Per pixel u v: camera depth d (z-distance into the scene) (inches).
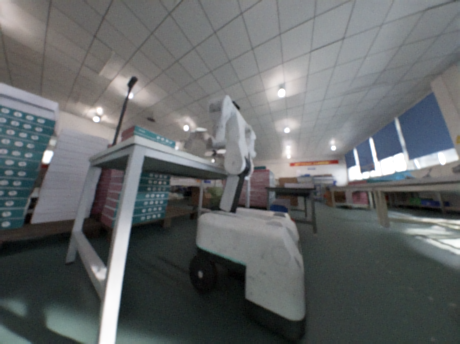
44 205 39.15
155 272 26.44
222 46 93.34
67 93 143.87
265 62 104.55
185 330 15.46
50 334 12.76
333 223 73.39
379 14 67.84
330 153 350.34
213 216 27.02
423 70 97.79
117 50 96.31
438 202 109.05
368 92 128.52
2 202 29.65
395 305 18.80
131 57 102.27
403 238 48.67
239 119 35.11
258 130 231.07
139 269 26.98
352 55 93.49
